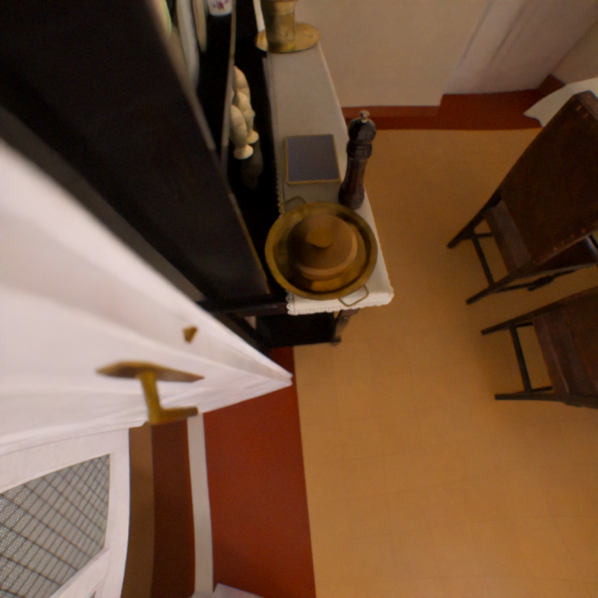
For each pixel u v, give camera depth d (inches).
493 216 46.12
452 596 41.38
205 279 18.71
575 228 29.73
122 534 29.68
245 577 44.11
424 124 77.87
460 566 42.53
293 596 42.73
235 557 45.32
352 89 70.69
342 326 39.57
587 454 46.72
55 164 7.91
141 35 5.14
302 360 57.48
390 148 74.73
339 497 48.15
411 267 62.43
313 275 22.15
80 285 4.78
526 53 72.09
